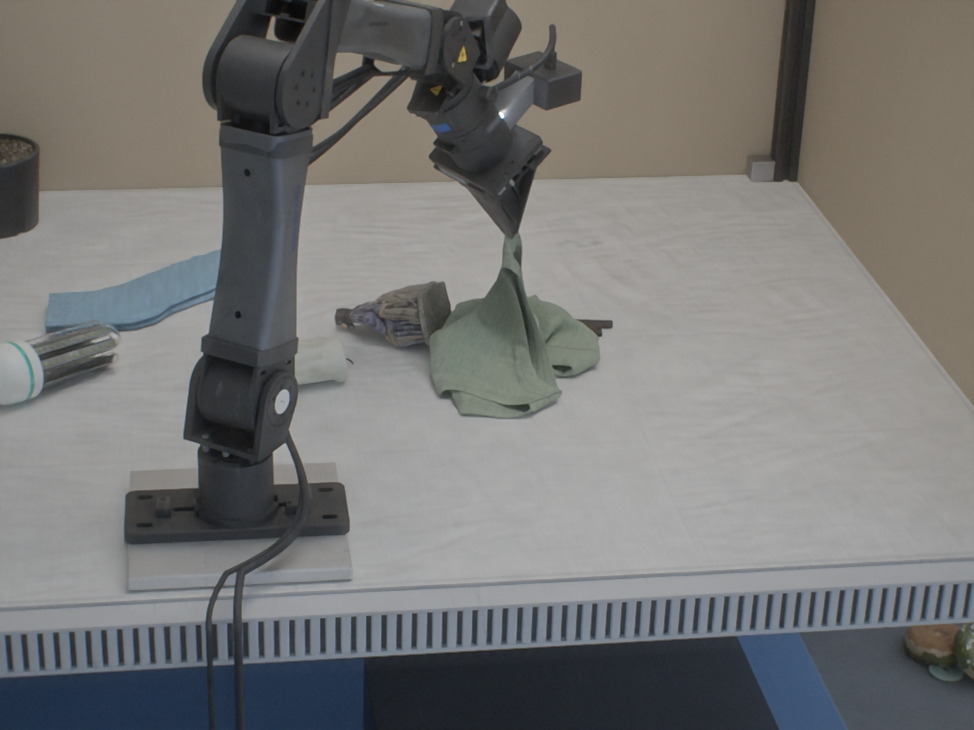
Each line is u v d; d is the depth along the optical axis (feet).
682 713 7.220
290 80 5.155
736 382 6.640
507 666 7.452
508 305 6.721
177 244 7.549
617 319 7.061
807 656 8.288
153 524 5.561
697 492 5.968
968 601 5.641
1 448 6.081
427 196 8.073
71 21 7.717
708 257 7.592
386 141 8.115
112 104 7.884
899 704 9.314
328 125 8.050
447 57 5.889
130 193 8.004
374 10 5.493
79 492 5.857
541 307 6.922
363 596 5.420
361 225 7.774
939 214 6.771
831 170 7.897
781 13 8.117
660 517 5.829
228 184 5.341
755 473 6.084
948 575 5.608
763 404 6.501
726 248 7.677
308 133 5.328
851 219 7.679
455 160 6.338
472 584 5.484
